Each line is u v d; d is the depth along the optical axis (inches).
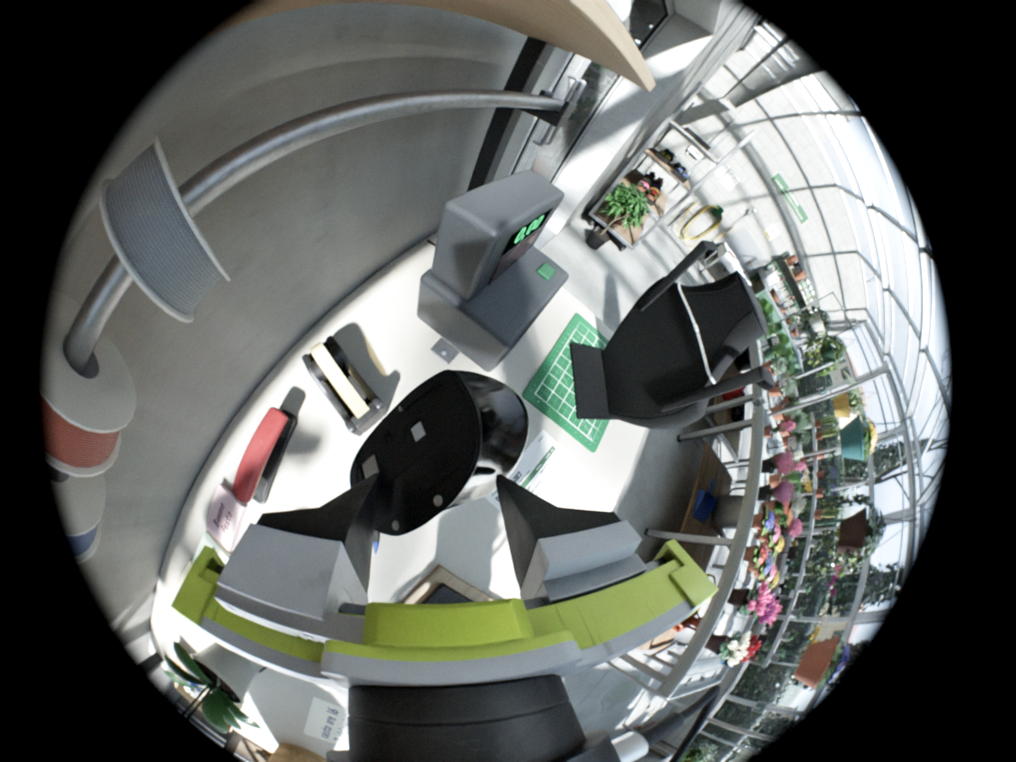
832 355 37.32
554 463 16.26
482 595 11.94
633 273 88.26
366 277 15.92
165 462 5.48
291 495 10.76
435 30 3.19
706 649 20.95
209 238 4.25
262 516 2.37
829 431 59.32
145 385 3.67
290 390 12.36
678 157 88.21
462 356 16.47
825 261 55.83
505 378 16.96
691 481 67.69
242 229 5.42
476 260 9.89
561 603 2.34
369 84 4.46
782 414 45.80
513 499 4.14
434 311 14.16
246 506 9.33
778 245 80.03
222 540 7.59
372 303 15.55
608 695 35.75
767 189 62.16
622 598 2.31
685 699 33.71
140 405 3.51
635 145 57.12
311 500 11.12
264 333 10.21
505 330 12.87
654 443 65.92
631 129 38.43
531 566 3.05
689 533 49.89
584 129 44.29
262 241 6.73
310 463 11.71
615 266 85.07
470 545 13.16
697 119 60.45
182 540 6.10
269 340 10.90
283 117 3.29
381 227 13.25
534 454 16.02
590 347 19.64
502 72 7.60
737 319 7.92
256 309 8.75
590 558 2.69
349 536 2.68
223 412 9.57
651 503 59.87
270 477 10.34
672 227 127.41
